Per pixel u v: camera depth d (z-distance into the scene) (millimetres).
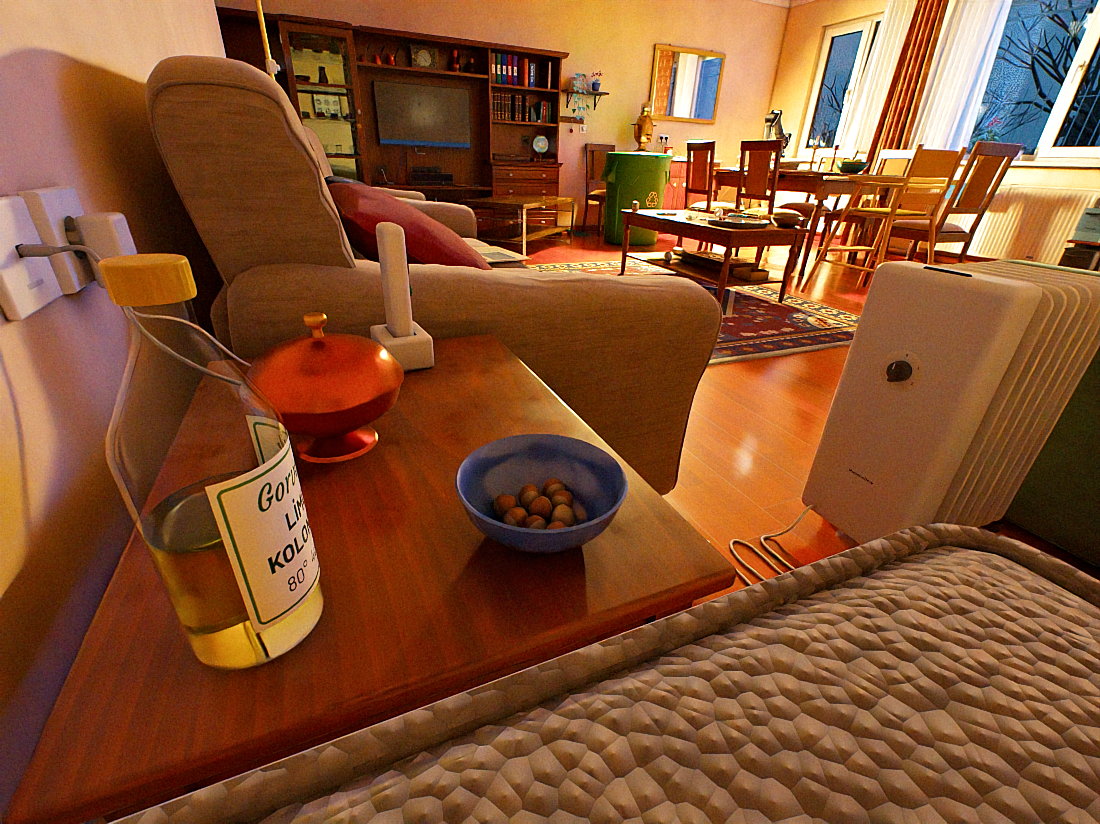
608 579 323
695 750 55
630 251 4879
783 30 6092
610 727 57
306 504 380
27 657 334
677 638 72
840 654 67
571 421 518
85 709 237
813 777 52
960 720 58
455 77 4767
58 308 445
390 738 58
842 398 1012
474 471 367
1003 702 61
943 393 840
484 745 57
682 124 6089
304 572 260
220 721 234
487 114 4939
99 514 455
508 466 392
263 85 620
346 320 704
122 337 568
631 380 995
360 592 306
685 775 52
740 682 63
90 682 249
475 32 4834
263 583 238
